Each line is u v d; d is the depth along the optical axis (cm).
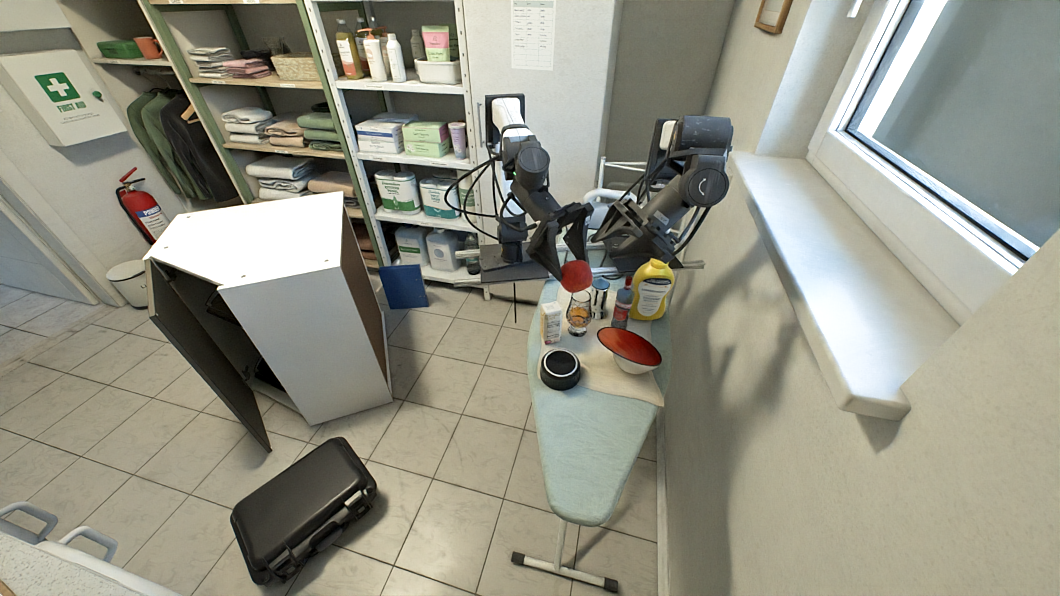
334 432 165.3
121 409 175.4
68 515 139.6
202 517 138.7
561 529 122.0
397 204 213.9
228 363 164.0
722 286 112.3
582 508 60.4
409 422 168.9
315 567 126.3
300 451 158.6
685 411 131.5
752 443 76.4
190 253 135.1
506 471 151.2
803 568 54.1
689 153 54.5
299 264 129.0
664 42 171.5
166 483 148.6
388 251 256.8
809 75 89.5
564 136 159.8
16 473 152.1
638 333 91.2
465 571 125.1
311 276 126.7
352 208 228.8
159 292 123.5
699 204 52.0
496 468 152.2
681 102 184.1
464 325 218.1
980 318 34.6
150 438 163.8
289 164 228.4
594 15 131.8
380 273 212.3
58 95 186.9
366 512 135.0
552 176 172.2
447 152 194.6
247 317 127.2
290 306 130.4
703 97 180.5
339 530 129.8
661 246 59.8
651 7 165.1
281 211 160.9
